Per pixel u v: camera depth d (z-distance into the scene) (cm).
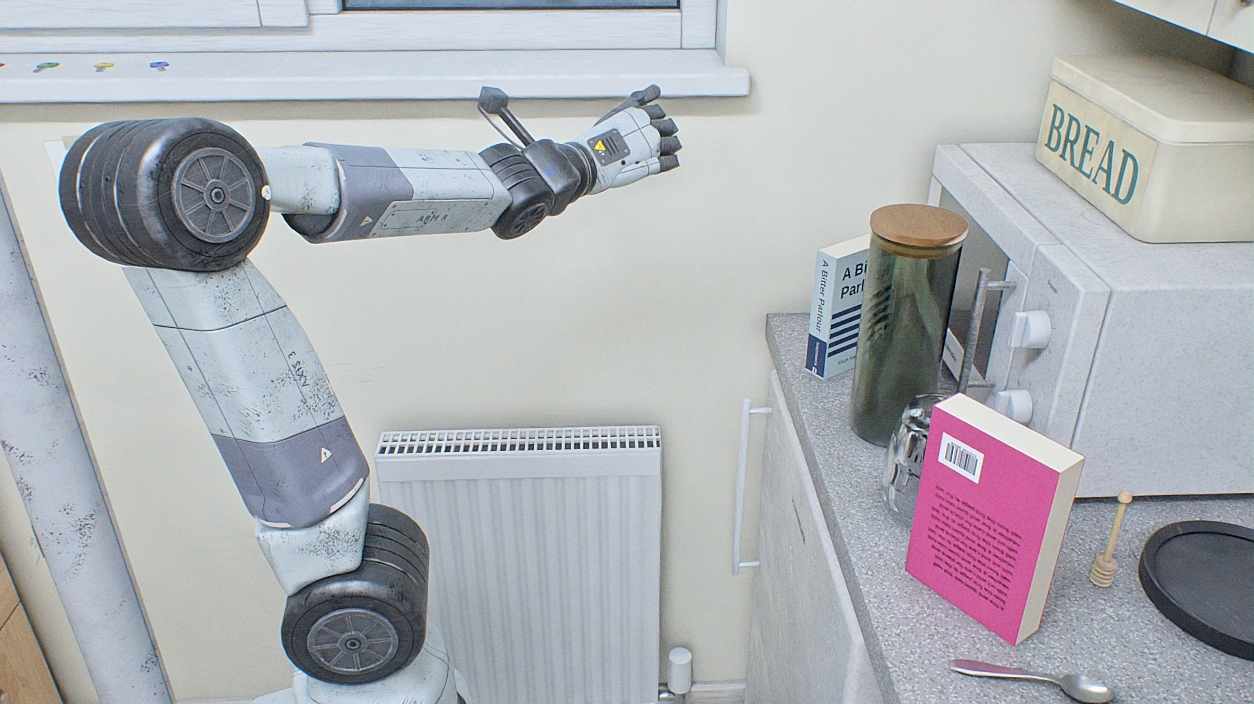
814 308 128.6
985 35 129.8
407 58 133.9
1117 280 95.9
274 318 70.7
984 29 129.4
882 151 137.0
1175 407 101.8
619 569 159.4
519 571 159.1
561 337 149.1
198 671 179.6
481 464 147.8
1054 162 122.6
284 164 70.8
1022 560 86.2
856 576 98.3
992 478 86.2
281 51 136.9
